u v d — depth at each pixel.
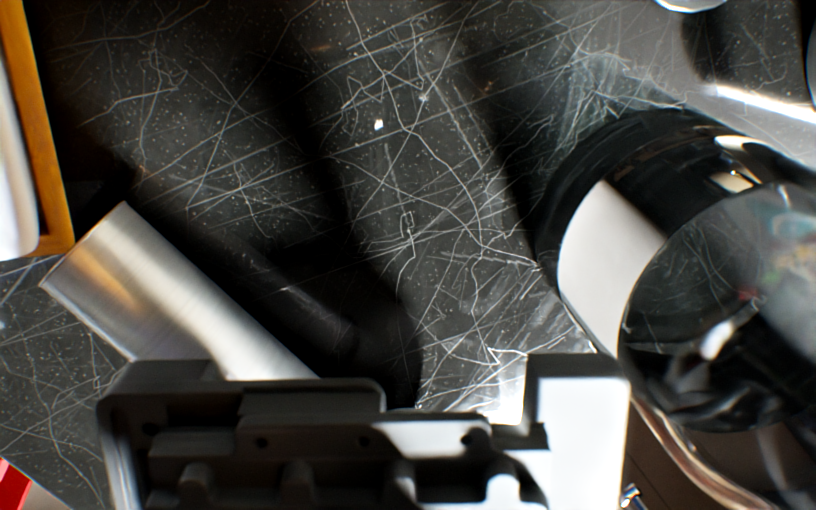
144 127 0.258
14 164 0.209
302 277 0.290
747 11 0.270
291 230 0.282
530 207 0.291
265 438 0.149
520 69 0.268
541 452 0.150
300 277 0.290
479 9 0.257
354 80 0.261
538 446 0.151
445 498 0.150
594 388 0.165
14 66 0.211
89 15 0.241
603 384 0.164
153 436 0.163
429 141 0.274
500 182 0.285
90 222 0.270
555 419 0.168
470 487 0.152
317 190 0.276
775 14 0.272
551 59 0.268
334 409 0.154
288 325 0.299
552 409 0.167
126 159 0.262
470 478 0.152
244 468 0.152
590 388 0.165
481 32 0.260
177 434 0.157
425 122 0.271
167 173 0.266
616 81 0.274
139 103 0.254
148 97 0.254
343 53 0.257
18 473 0.757
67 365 0.293
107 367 0.295
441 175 0.280
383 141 0.272
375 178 0.277
